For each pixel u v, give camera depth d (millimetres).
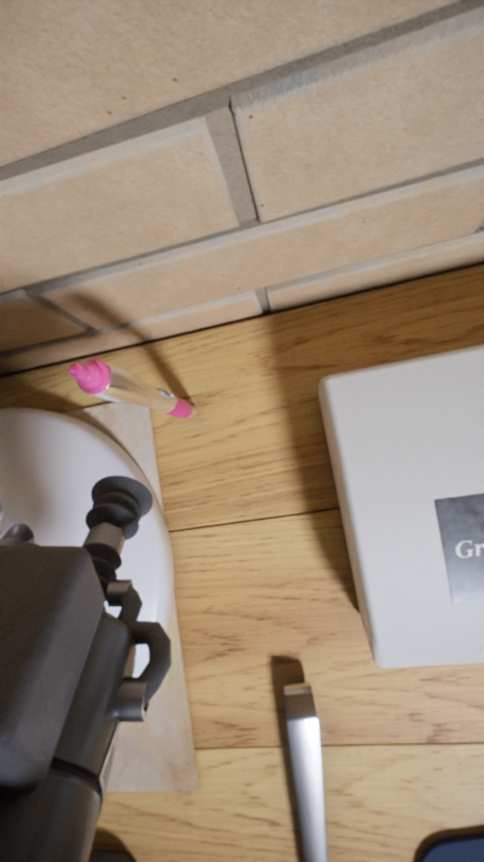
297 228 183
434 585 174
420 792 228
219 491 269
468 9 105
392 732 234
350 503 180
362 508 178
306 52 105
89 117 113
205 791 253
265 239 188
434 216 193
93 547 119
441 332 248
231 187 153
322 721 242
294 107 119
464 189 175
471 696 227
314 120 125
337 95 118
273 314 273
